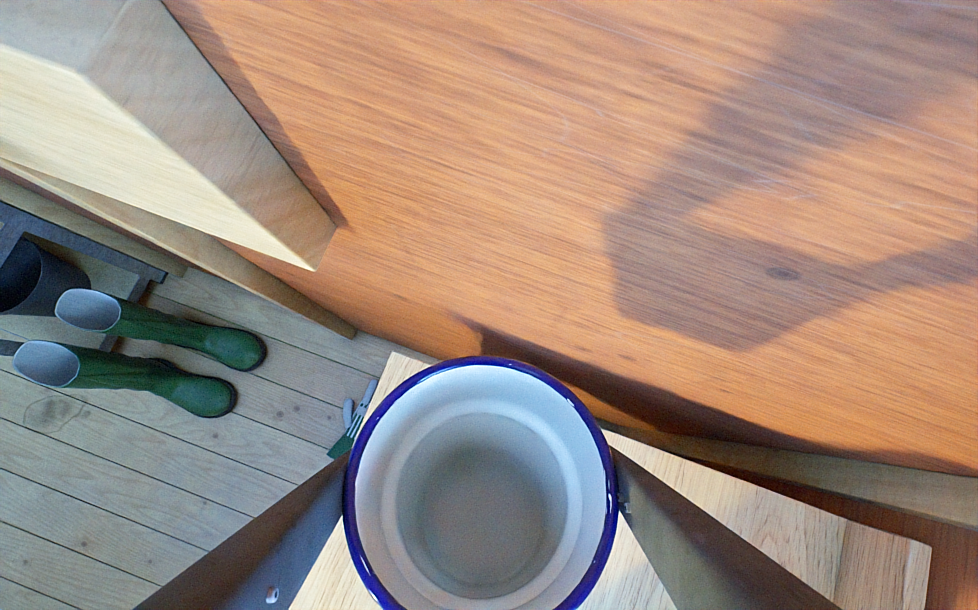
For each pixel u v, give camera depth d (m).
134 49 0.144
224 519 1.230
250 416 1.291
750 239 0.158
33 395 1.283
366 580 0.123
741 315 0.225
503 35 0.112
